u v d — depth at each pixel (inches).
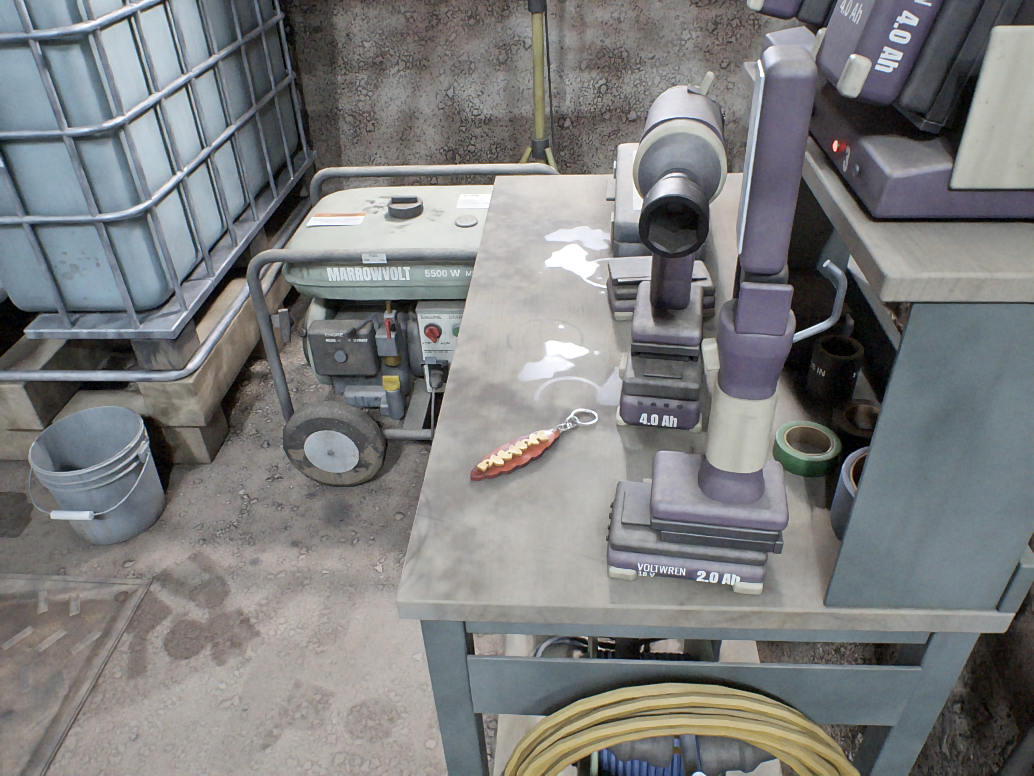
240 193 85.61
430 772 53.41
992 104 15.72
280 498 76.18
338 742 55.44
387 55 117.92
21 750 55.38
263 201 93.02
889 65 16.47
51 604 66.22
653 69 112.89
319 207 75.61
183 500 76.46
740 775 44.40
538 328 34.96
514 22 114.54
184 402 74.87
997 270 15.80
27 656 61.96
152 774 53.88
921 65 16.54
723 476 21.31
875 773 27.84
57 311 73.16
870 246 16.90
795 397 30.14
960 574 21.08
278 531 72.56
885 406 17.97
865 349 32.17
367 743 55.30
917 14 15.86
